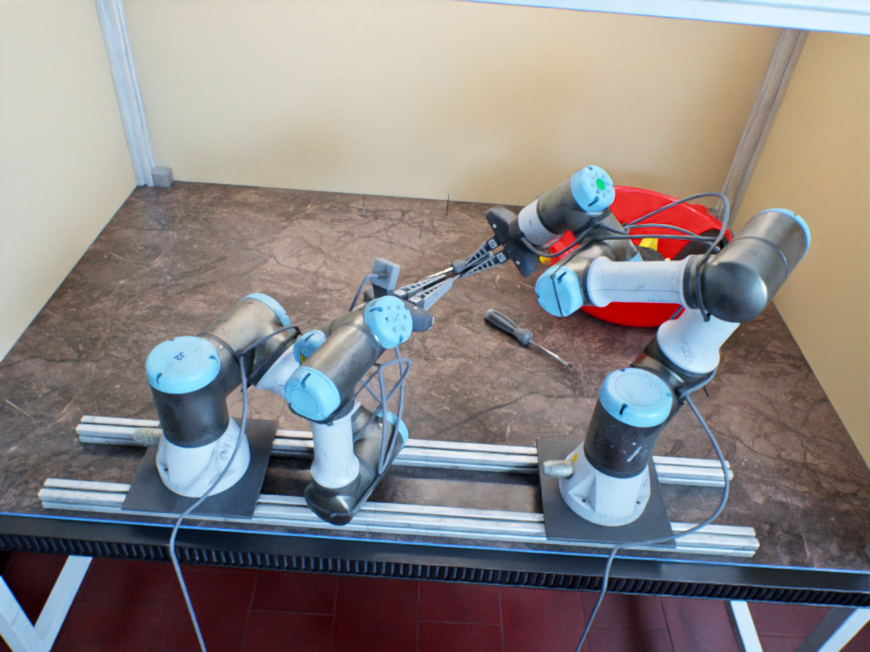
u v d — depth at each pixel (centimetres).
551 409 117.5
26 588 160.8
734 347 133.7
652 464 104.7
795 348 134.6
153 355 86.5
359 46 148.4
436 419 114.0
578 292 85.1
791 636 163.6
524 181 167.5
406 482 103.7
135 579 164.5
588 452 93.3
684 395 90.2
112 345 122.9
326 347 79.2
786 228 77.4
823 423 118.9
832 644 112.2
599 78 150.8
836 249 124.7
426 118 158.2
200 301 134.2
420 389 119.2
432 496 102.0
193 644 153.4
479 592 167.7
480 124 158.7
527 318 136.6
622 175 165.5
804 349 132.9
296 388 75.7
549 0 50.3
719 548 96.6
